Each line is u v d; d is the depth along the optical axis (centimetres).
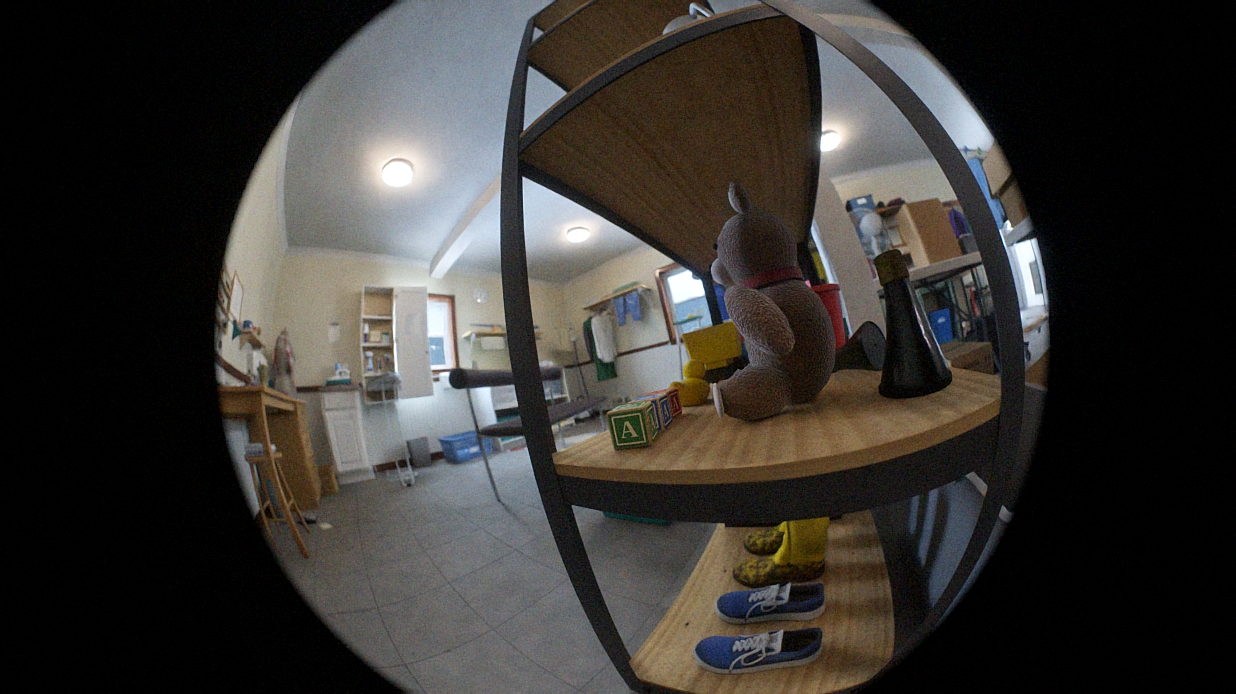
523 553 74.4
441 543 75.0
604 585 56.1
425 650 18.4
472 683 14.0
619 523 93.0
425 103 88.0
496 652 26.9
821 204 74.0
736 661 17.4
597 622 22.0
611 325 421.8
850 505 10.9
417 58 52.4
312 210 97.2
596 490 21.0
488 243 283.0
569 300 479.9
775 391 22.3
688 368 45.2
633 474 19.0
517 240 26.1
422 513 101.7
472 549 74.2
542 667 24.9
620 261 418.4
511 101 31.0
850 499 10.9
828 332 22.1
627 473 19.3
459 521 97.8
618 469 19.8
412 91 73.5
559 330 406.1
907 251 200.5
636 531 85.0
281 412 62.5
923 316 13.8
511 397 295.1
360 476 142.2
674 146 35.9
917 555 21.3
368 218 155.2
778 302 23.6
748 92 24.4
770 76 20.8
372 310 206.0
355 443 144.3
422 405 241.5
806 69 17.9
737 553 49.4
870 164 198.9
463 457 224.3
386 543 63.3
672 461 19.0
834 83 102.1
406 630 22.2
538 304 432.0
